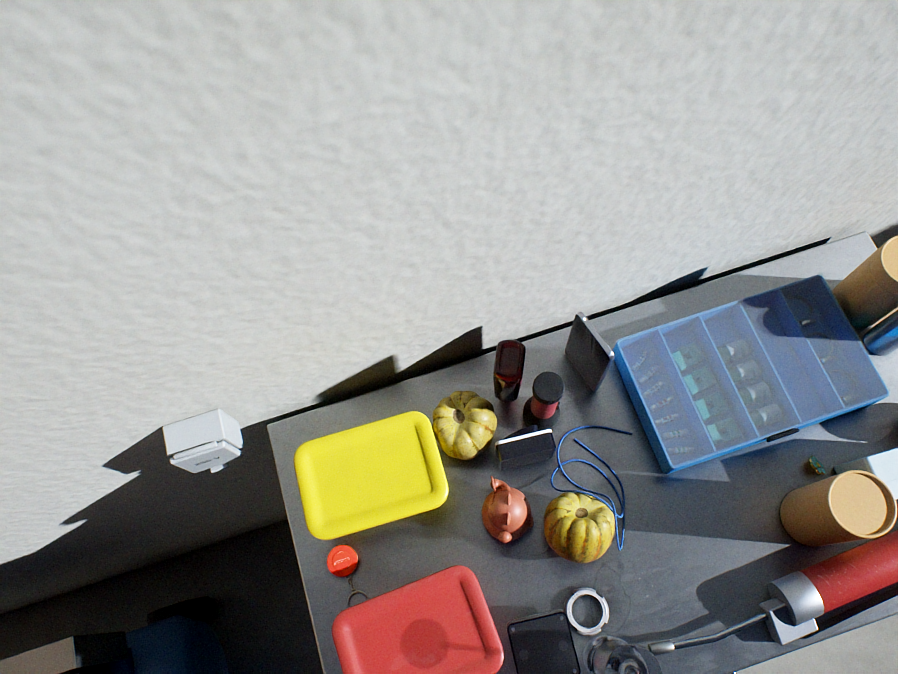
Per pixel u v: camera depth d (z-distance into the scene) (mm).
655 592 960
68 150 474
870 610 919
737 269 1161
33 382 756
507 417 1058
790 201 962
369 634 887
